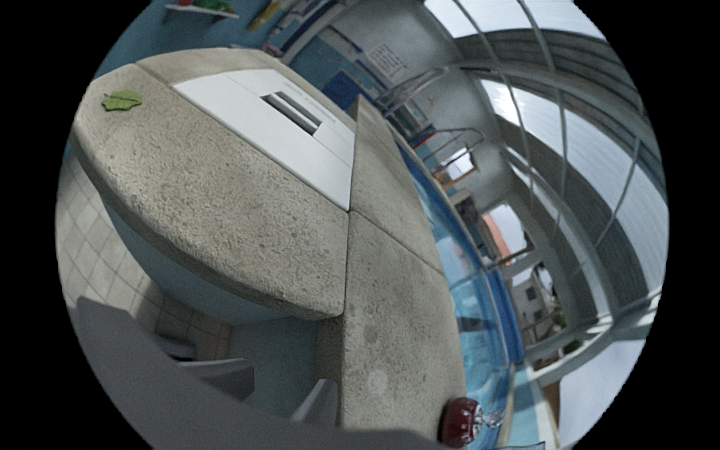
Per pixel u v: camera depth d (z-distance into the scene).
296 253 0.118
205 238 0.072
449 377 0.172
